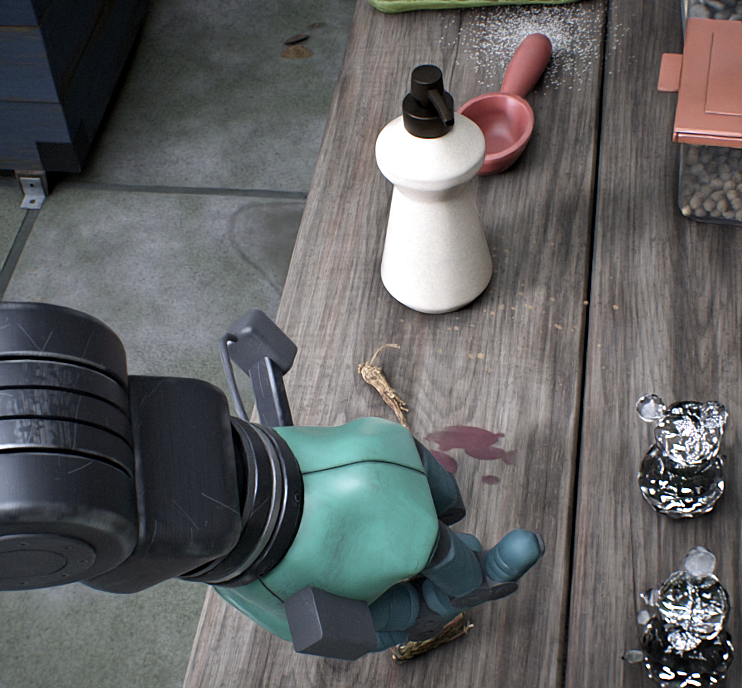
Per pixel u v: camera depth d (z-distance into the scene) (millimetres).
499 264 1006
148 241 2307
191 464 487
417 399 931
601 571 837
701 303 969
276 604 538
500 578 590
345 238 1033
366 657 810
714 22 1023
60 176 2428
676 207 1032
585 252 1008
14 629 1850
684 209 1015
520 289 989
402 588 599
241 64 2596
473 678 797
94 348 456
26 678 1802
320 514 521
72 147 2309
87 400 445
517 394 928
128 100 2550
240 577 515
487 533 859
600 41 1164
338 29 2645
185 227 2323
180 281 2243
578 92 1123
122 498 443
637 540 849
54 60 2212
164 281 2245
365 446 534
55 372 442
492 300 984
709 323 957
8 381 435
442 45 1174
